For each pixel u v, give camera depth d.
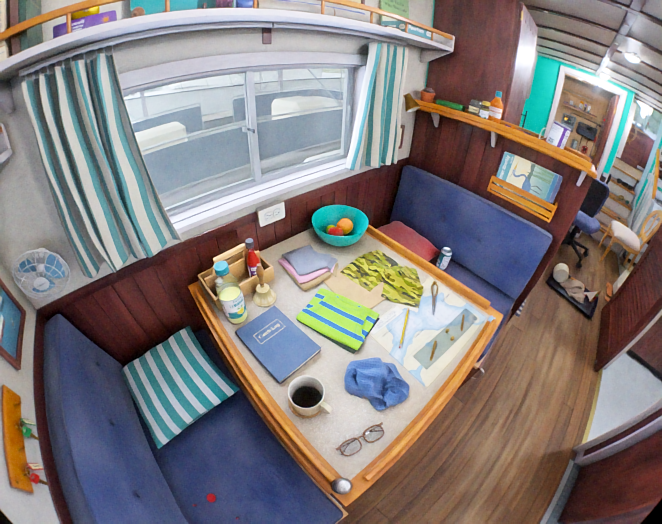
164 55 0.529
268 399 0.583
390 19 0.910
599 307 1.592
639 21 0.320
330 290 0.933
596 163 2.052
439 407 0.582
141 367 0.746
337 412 0.586
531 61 1.108
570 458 0.725
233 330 0.778
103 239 0.543
